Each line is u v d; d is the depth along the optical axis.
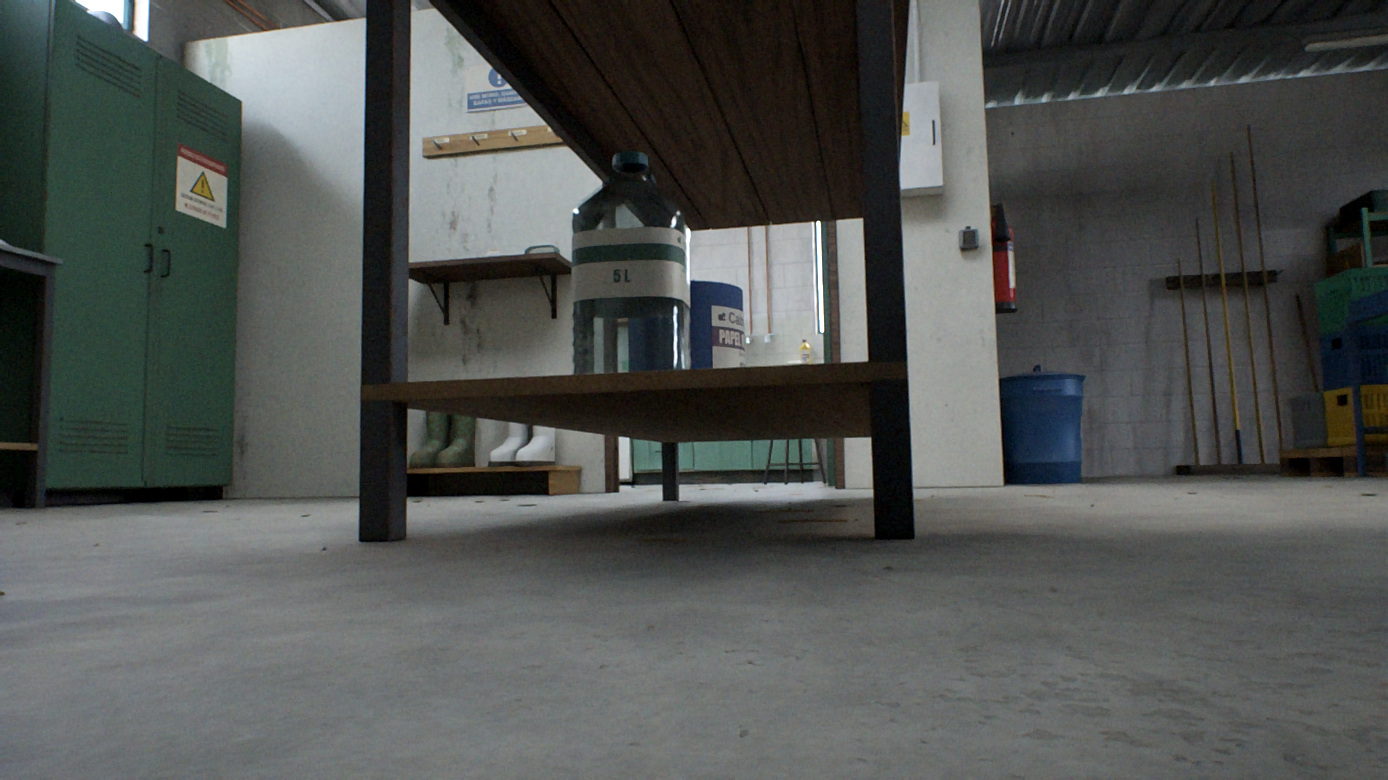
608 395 1.011
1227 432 6.635
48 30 3.307
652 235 1.170
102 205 3.484
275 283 4.301
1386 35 5.875
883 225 0.930
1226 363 6.675
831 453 3.791
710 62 1.529
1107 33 6.139
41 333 3.131
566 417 1.364
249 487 4.237
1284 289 6.635
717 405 1.187
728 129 1.841
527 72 1.512
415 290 4.143
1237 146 6.785
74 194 3.363
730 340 1.512
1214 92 6.851
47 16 3.313
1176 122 6.890
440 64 4.215
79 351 3.359
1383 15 5.901
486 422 4.015
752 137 1.873
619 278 1.167
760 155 1.979
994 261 3.838
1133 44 6.213
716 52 1.493
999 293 3.818
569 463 3.917
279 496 4.200
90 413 3.396
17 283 3.239
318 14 5.692
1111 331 6.861
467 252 4.104
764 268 7.464
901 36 1.450
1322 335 4.587
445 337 4.091
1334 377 4.483
